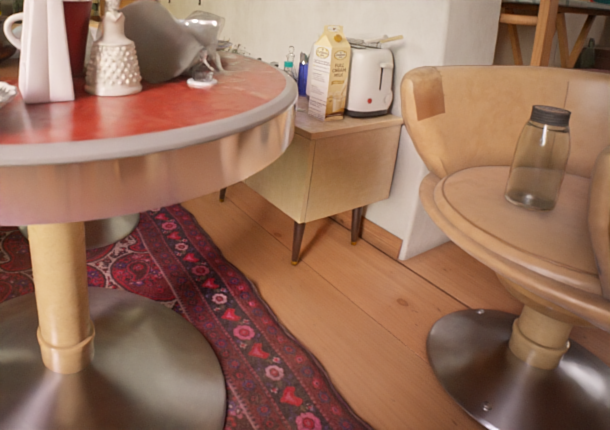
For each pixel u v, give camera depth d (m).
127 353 0.818
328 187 1.148
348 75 1.196
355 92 1.185
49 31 0.434
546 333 0.711
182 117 0.404
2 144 0.322
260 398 0.782
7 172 0.309
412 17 1.172
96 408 0.687
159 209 1.598
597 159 0.425
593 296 0.485
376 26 1.304
